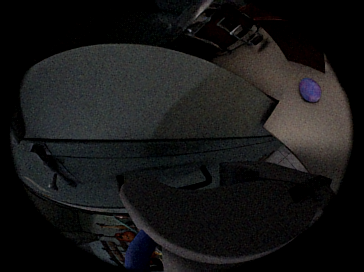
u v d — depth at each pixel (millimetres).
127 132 82
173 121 91
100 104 57
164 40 320
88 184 120
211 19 72
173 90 70
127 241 803
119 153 91
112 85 52
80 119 57
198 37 134
